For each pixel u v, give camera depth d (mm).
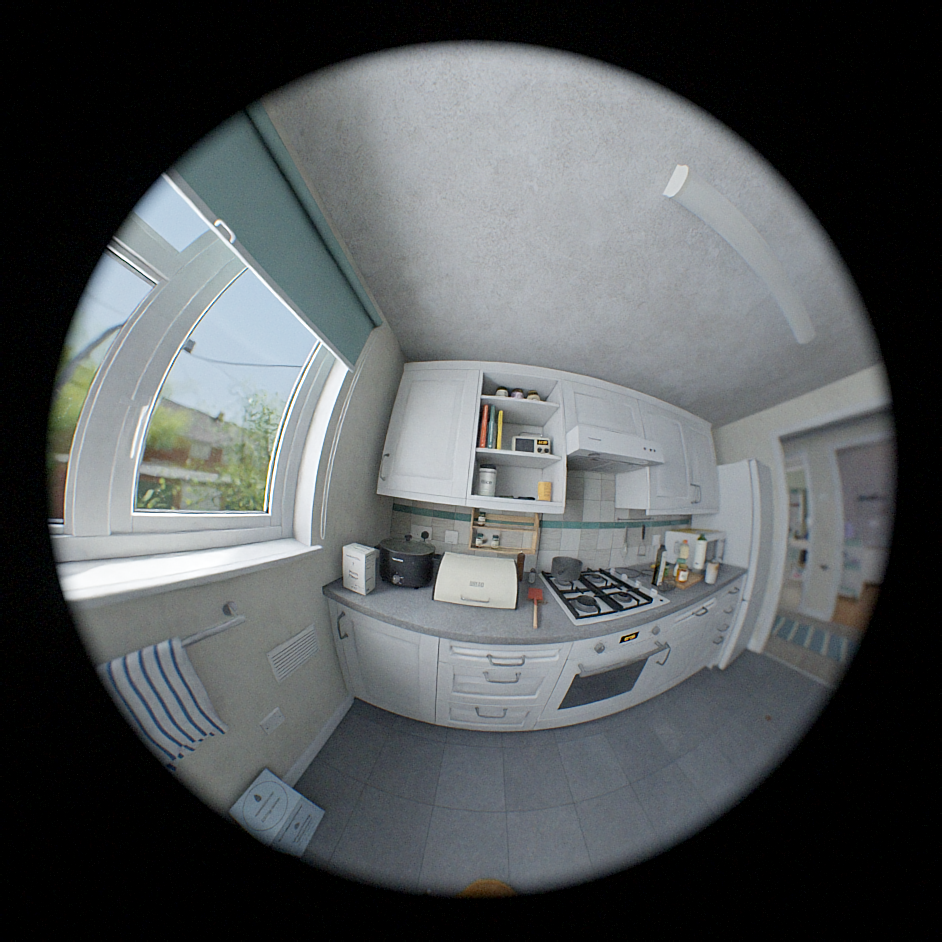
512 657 409
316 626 392
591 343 712
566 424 799
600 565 941
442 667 412
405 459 826
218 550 168
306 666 269
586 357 824
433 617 493
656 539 906
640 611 407
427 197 168
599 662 359
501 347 901
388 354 825
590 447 653
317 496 505
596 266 322
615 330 574
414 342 896
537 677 383
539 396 1031
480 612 554
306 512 477
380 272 433
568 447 759
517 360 992
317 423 534
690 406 807
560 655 392
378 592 573
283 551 346
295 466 490
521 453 803
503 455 845
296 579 369
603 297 438
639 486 789
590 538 982
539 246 318
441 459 813
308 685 230
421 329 796
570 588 719
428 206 199
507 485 1070
